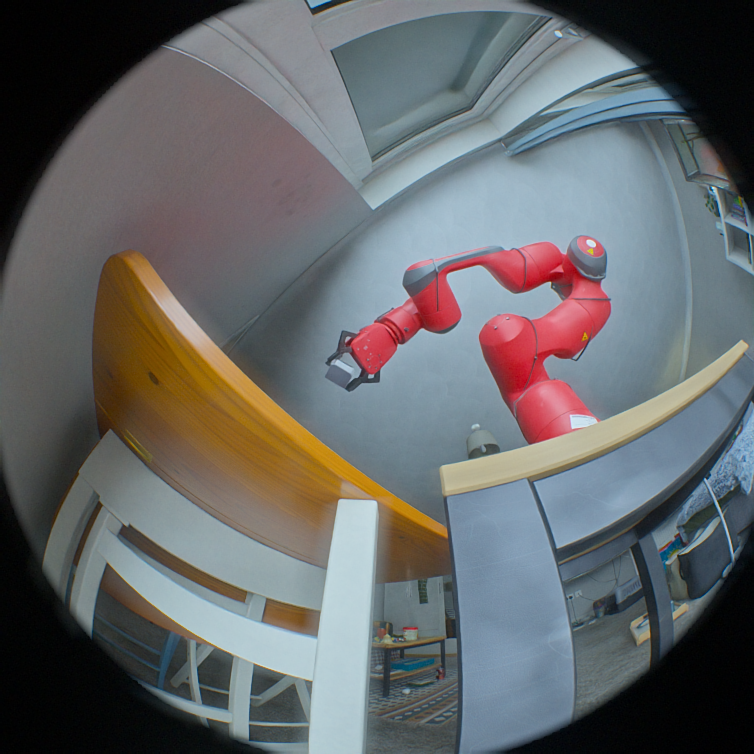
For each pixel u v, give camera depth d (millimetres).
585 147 868
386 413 2288
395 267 1586
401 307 606
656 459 58
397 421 2339
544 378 411
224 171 167
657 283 1341
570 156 962
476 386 2094
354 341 556
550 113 603
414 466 2727
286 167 257
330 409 2286
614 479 65
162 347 137
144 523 200
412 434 2432
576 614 1263
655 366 1864
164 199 126
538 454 90
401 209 1362
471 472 95
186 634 161
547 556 54
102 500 140
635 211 1039
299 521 272
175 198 140
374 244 1503
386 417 2315
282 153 215
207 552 267
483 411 2249
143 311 120
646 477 56
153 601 81
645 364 1864
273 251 611
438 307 523
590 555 234
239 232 341
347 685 66
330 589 143
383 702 394
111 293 108
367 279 1637
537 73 260
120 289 108
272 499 242
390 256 1546
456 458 2640
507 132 788
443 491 93
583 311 381
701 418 51
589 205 1154
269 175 247
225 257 382
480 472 94
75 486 114
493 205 1302
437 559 355
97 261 94
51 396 84
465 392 2132
